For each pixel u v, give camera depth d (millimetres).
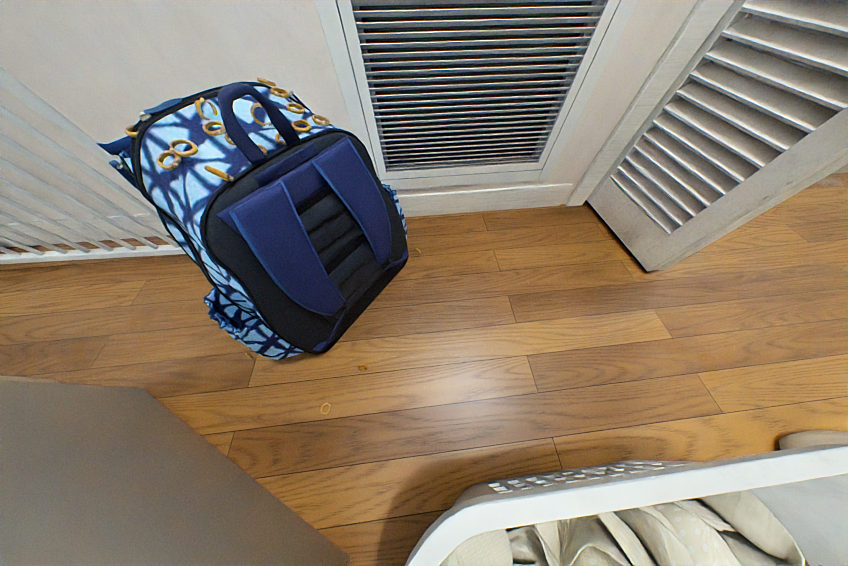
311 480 404
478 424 449
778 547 265
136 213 635
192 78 407
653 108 526
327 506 387
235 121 196
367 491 397
